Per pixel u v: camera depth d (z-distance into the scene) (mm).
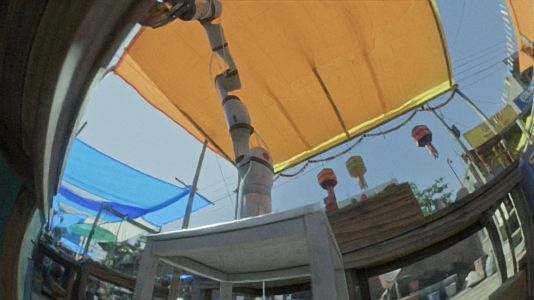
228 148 2376
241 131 681
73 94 177
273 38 1431
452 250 3403
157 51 1513
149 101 1915
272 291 1621
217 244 306
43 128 145
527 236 260
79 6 72
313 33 1387
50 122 150
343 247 919
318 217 266
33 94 176
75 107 216
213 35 657
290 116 2025
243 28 1361
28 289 302
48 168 234
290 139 2231
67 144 269
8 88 133
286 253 413
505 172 511
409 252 1108
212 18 636
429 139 1465
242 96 1861
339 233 989
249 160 580
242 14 1283
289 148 2317
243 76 1708
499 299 278
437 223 695
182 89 1837
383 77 1657
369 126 2048
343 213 1043
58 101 142
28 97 175
